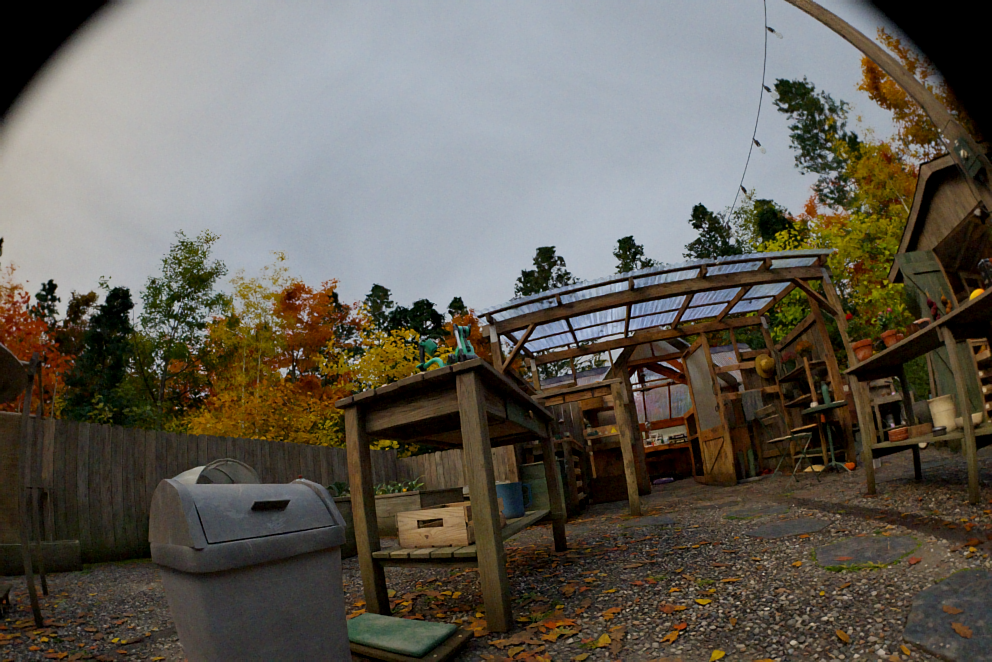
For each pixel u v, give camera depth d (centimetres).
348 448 116.5
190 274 1568.6
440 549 105.7
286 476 464.6
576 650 74.1
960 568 26.2
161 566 38.1
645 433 766.2
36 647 30.4
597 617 92.4
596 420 503.2
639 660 63.1
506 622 91.8
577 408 500.0
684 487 475.4
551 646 79.3
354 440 115.6
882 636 31.3
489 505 95.5
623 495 451.9
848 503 127.3
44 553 113.2
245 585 38.1
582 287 304.1
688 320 435.7
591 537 224.9
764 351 392.2
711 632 65.8
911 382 302.2
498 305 330.9
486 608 93.9
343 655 53.2
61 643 42.5
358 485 113.8
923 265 110.0
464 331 162.1
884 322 94.9
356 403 117.1
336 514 61.0
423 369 177.8
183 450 313.9
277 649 40.4
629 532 217.9
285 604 44.1
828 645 40.2
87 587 109.2
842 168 731.3
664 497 386.6
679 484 555.1
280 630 41.9
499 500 140.6
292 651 42.9
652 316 418.6
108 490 215.7
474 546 104.4
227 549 35.9
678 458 736.9
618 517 296.9
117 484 227.2
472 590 139.3
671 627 74.8
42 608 56.5
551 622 93.0
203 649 34.2
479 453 97.6
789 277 232.2
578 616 96.4
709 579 97.8
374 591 109.3
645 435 766.0
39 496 134.6
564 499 320.6
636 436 477.8
